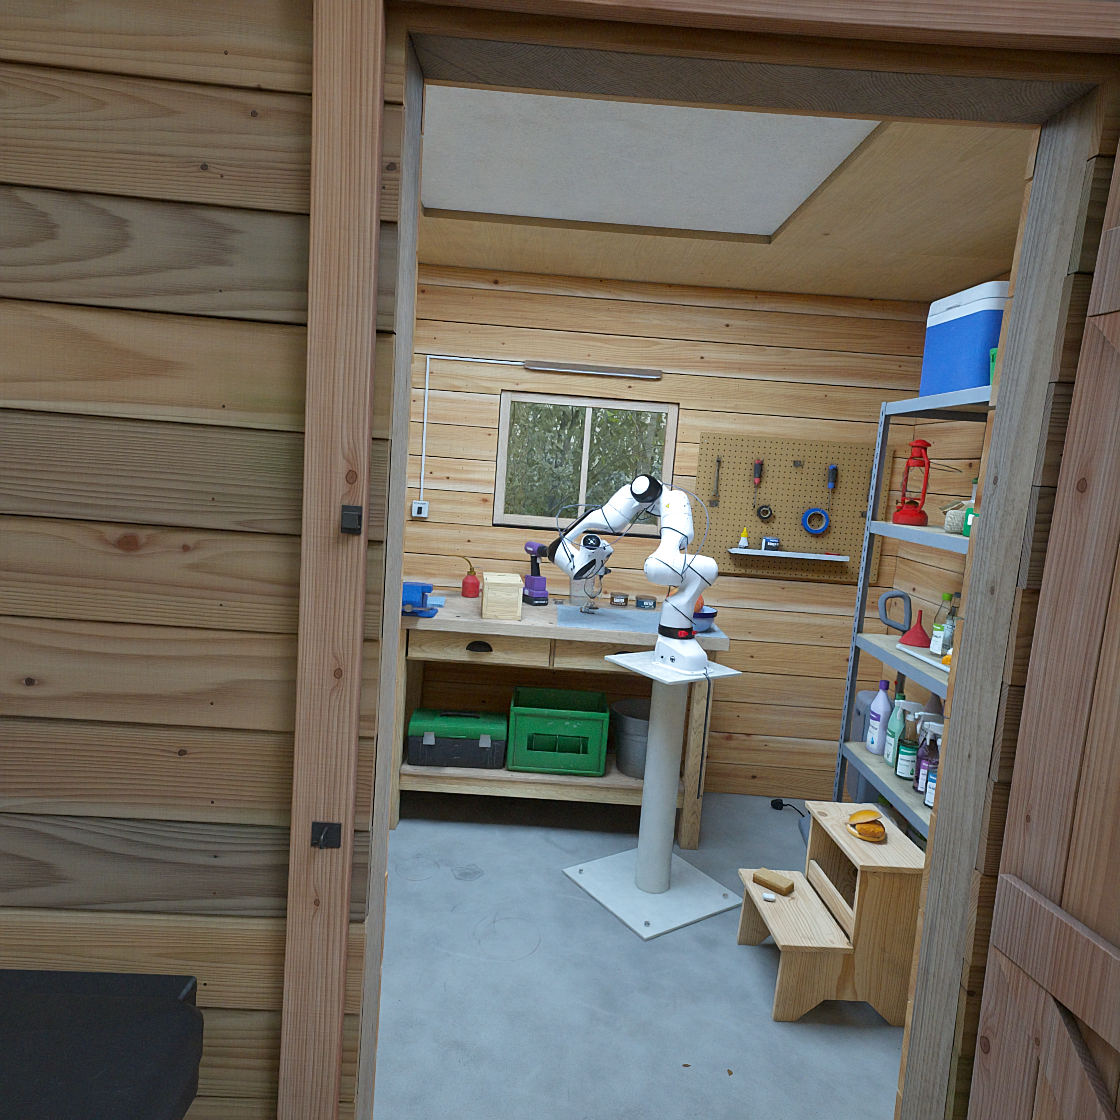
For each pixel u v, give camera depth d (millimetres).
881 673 3697
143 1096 792
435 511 3577
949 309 2618
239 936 1055
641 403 3551
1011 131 1802
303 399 965
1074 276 958
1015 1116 973
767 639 3669
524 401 3545
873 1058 2139
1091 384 907
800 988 2235
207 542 989
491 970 2360
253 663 1007
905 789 2615
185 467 975
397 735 3112
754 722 3722
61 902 1043
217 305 947
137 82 919
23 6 907
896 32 894
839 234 2606
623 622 3180
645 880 2821
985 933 1062
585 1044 2097
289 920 1019
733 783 3759
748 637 3667
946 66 924
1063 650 925
